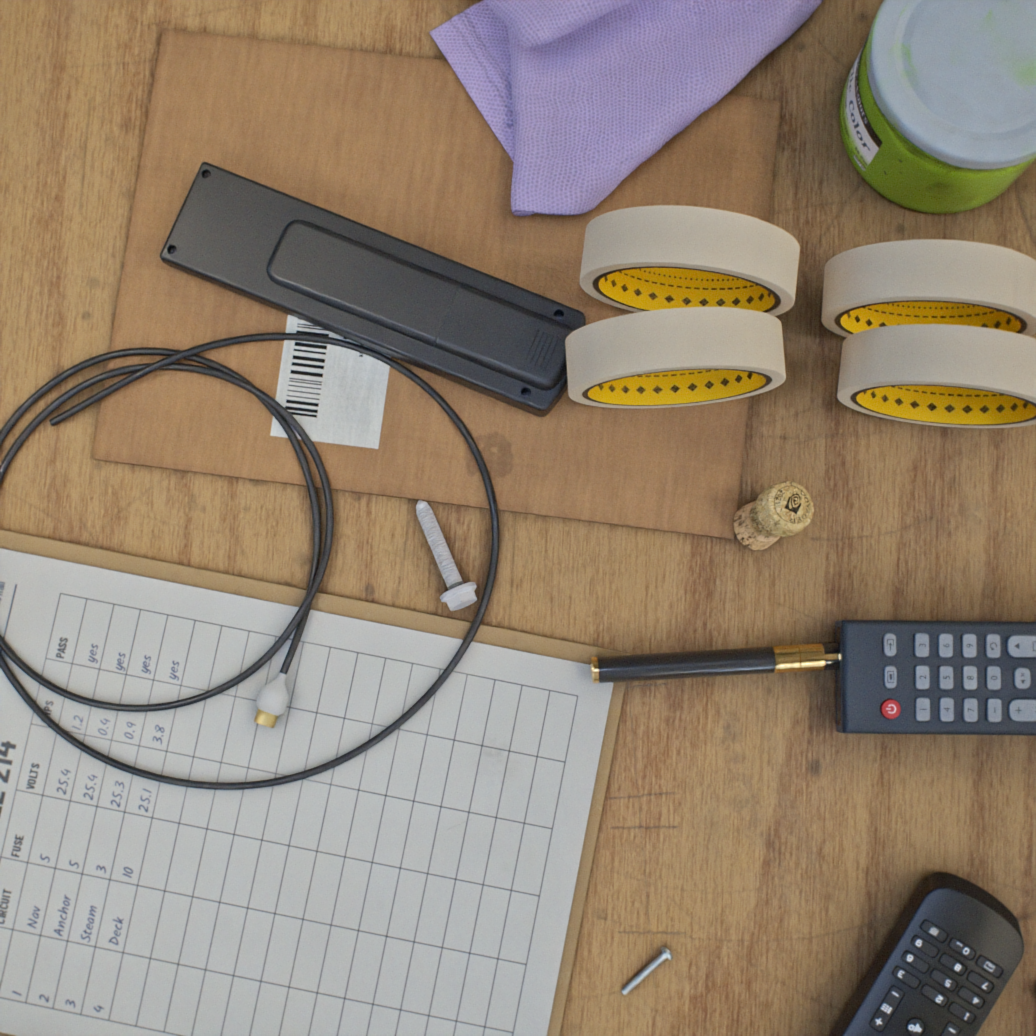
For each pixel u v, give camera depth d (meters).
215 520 0.686
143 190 0.700
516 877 0.664
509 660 0.675
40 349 0.696
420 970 0.660
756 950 0.664
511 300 0.674
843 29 0.712
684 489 0.684
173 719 0.672
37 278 0.699
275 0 0.715
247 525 0.686
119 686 0.674
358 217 0.698
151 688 0.674
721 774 0.673
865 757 0.674
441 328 0.668
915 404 0.683
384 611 0.679
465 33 0.708
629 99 0.690
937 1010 0.639
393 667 0.675
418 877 0.664
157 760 0.670
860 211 0.702
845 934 0.665
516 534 0.685
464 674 0.674
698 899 0.667
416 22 0.713
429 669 0.674
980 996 0.643
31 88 0.710
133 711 0.670
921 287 0.605
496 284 0.675
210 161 0.702
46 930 0.662
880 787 0.672
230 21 0.713
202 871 0.665
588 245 0.635
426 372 0.690
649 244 0.606
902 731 0.652
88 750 0.667
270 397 0.682
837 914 0.666
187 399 0.689
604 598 0.682
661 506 0.683
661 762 0.674
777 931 0.665
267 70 0.707
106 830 0.667
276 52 0.708
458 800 0.668
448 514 0.687
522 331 0.666
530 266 0.696
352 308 0.672
